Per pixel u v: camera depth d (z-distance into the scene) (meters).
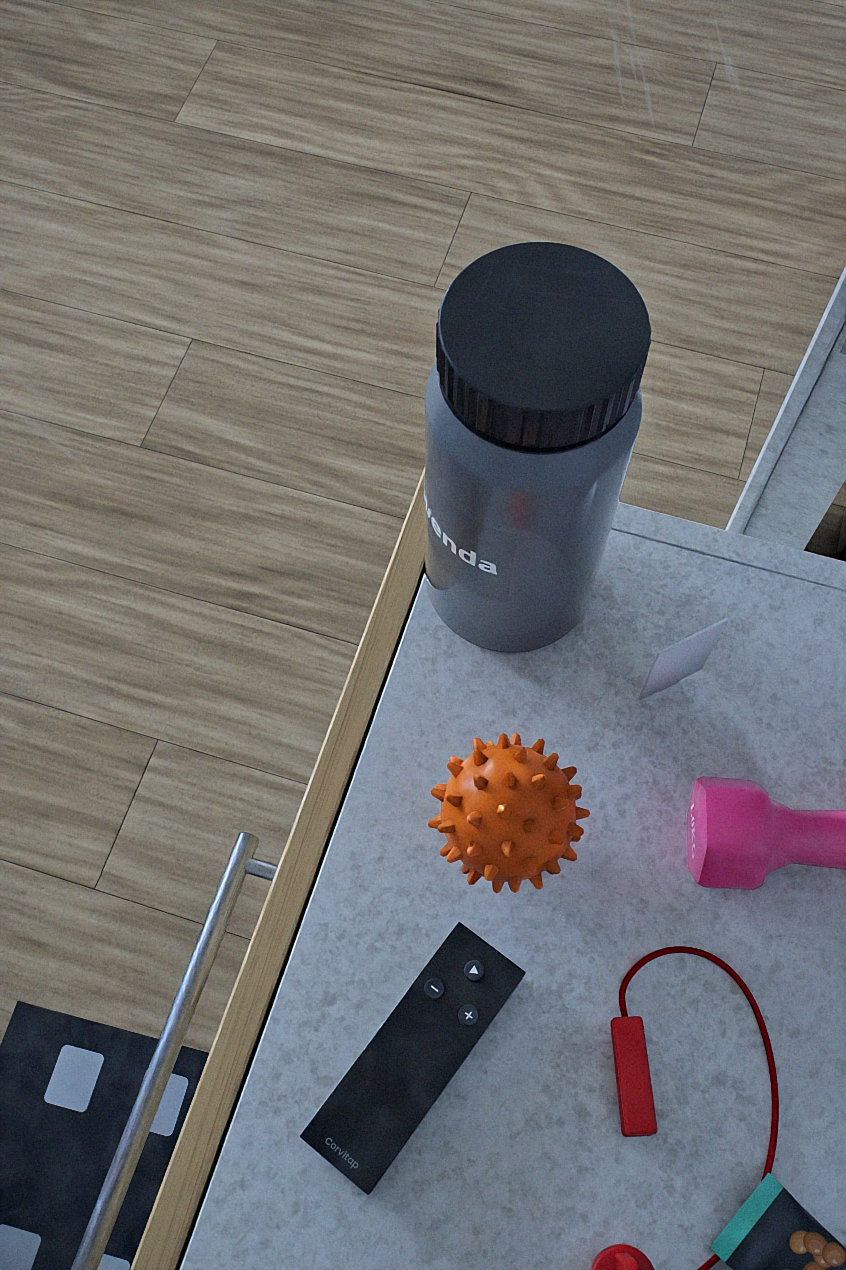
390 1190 0.520
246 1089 0.537
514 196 1.836
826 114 1.908
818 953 0.562
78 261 1.782
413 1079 0.524
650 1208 0.517
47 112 1.907
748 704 0.613
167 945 1.369
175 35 1.979
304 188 1.842
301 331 1.729
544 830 0.524
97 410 1.672
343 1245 0.511
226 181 1.847
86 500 1.612
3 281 1.766
